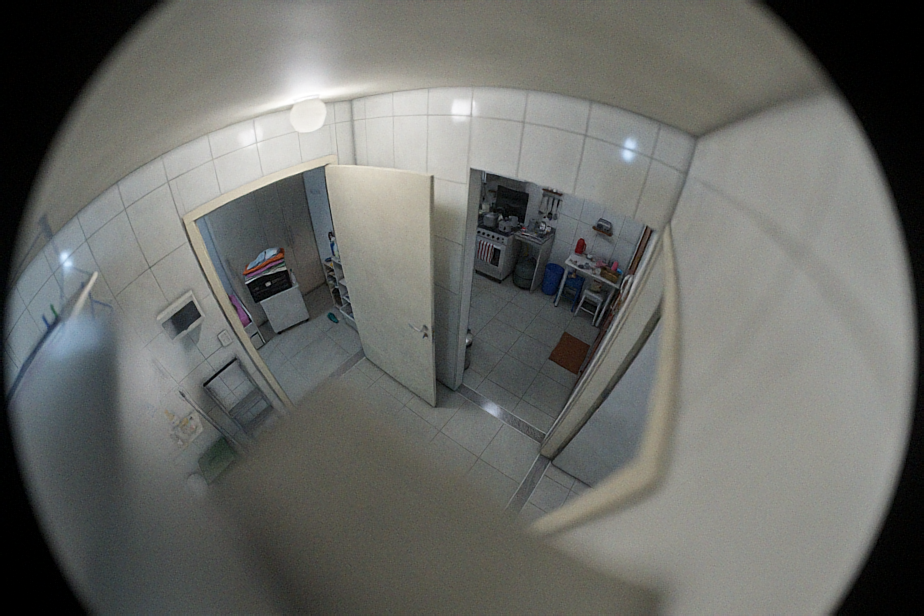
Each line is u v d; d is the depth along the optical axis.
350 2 0.122
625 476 0.303
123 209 0.543
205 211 1.029
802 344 0.087
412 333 2.145
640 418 1.445
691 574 0.097
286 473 0.156
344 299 3.346
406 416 2.645
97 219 0.405
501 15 0.181
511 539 0.141
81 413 0.062
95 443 0.073
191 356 1.321
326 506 0.146
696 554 0.106
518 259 4.448
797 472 0.059
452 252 1.789
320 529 0.135
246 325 2.792
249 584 0.062
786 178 0.105
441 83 0.913
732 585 0.058
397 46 0.327
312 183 2.754
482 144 1.192
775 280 0.135
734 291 0.221
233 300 2.990
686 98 0.271
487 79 0.741
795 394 0.084
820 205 0.060
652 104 0.451
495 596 0.116
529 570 0.127
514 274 4.183
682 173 0.727
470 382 2.968
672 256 0.623
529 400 2.844
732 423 0.150
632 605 0.101
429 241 1.463
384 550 0.132
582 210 3.292
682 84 0.216
